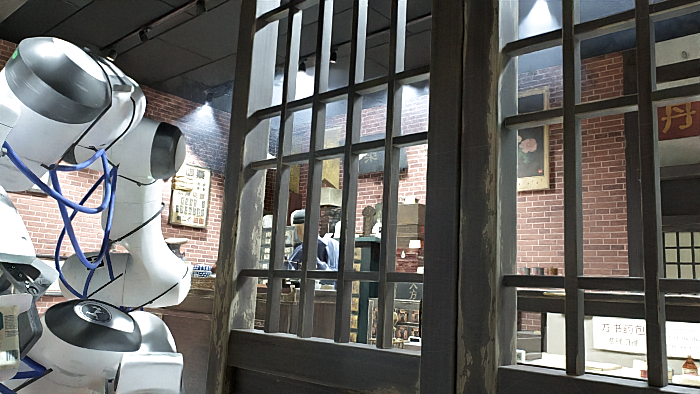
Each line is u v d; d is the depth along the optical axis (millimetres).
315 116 935
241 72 1065
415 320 4815
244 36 1077
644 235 574
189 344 4696
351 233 856
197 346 4617
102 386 653
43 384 623
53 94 560
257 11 1071
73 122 590
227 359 964
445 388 674
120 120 806
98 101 596
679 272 3974
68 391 635
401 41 852
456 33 747
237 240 998
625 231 4293
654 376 548
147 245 1123
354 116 881
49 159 611
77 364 625
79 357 623
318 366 823
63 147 614
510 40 731
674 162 4145
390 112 827
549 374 602
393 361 737
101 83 599
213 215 6472
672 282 552
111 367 651
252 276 979
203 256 6333
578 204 631
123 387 599
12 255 448
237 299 989
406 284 5064
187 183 5885
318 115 935
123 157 963
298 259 4994
